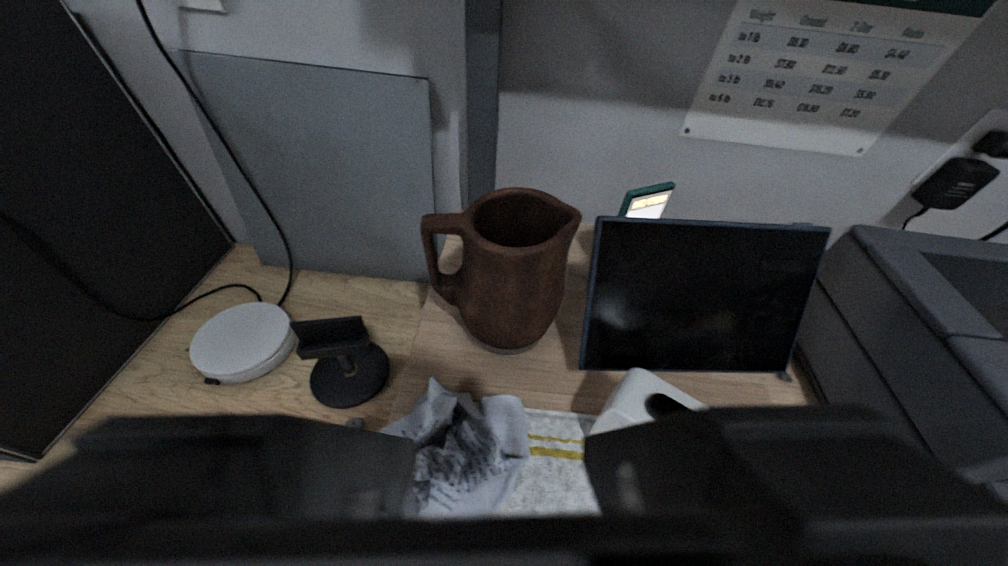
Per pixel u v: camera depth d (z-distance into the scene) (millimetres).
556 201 354
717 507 51
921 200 533
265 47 471
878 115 474
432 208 599
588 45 441
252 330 558
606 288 366
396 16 434
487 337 393
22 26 392
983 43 410
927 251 383
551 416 385
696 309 380
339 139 537
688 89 470
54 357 453
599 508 111
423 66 473
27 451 435
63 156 440
